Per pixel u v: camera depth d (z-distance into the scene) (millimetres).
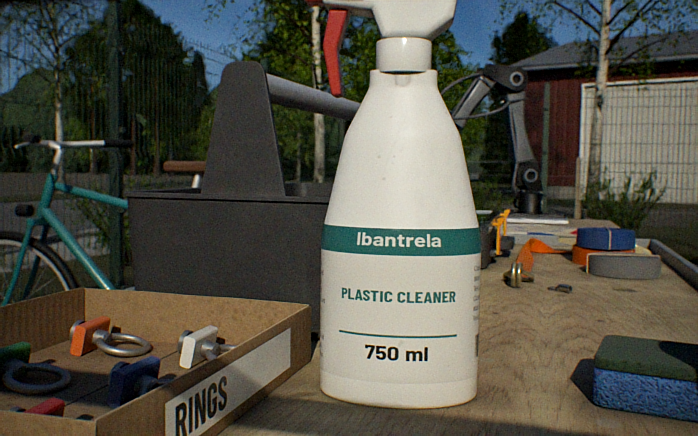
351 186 412
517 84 1823
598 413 404
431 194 402
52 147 2523
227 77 571
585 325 632
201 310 527
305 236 556
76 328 493
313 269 557
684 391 391
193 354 467
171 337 536
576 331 608
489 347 550
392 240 400
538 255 1137
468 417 395
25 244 2526
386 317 403
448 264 403
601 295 783
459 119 1783
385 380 406
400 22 408
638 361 403
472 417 395
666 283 873
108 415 273
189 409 331
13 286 2550
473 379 420
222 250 580
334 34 419
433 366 405
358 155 412
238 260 576
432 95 413
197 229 585
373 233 403
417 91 411
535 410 408
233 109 571
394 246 400
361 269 406
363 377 409
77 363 477
